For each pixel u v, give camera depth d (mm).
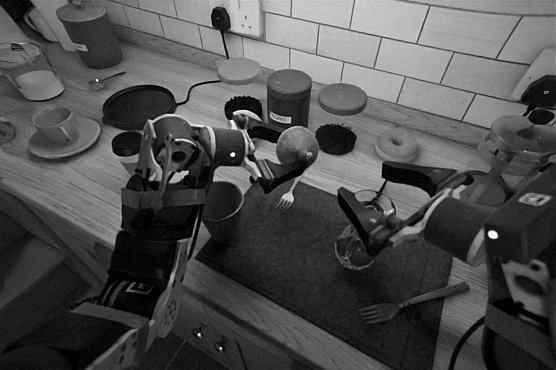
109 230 602
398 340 473
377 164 722
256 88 932
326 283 529
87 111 850
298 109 719
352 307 504
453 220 312
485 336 300
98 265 981
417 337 476
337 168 714
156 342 1311
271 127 531
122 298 388
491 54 629
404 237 331
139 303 385
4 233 1008
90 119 794
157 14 972
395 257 562
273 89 693
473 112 717
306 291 520
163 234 395
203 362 1263
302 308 502
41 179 688
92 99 887
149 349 1294
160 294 395
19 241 1045
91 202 647
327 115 846
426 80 718
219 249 570
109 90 917
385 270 546
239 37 882
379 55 730
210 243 578
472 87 683
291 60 850
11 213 941
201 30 930
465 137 758
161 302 385
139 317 359
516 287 280
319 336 479
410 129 806
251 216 619
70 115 714
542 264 256
